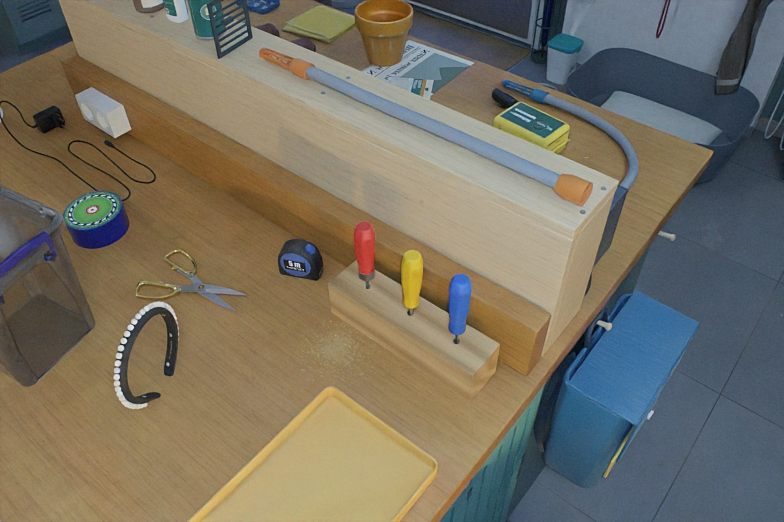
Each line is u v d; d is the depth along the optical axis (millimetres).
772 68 2680
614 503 1753
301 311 1077
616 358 1170
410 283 910
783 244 2438
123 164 1363
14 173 1349
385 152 966
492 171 897
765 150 2852
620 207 1084
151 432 924
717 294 2269
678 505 1744
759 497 1753
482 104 1501
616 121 1448
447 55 1660
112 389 975
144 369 1000
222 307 1085
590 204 847
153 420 937
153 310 906
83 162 1370
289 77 1079
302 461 888
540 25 3395
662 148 1377
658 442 1877
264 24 1707
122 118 1380
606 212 906
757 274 2332
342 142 1021
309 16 1801
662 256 2402
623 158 1354
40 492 860
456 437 914
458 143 929
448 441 910
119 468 885
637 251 1164
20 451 903
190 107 1277
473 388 934
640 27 2954
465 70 1608
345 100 1027
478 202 898
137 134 1407
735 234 2479
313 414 937
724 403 1963
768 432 1890
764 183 2692
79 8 1346
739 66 2676
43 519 834
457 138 926
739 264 2368
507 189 870
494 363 963
